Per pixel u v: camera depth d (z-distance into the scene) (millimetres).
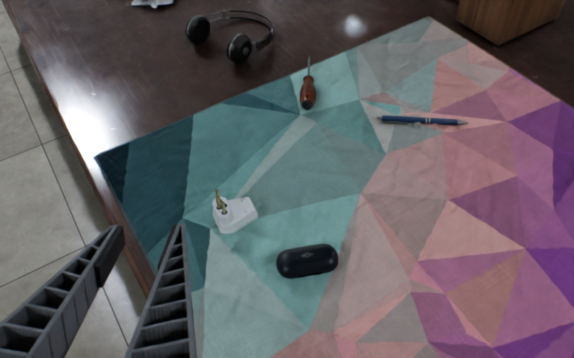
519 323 594
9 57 2535
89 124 843
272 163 773
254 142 804
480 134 804
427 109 846
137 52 978
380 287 629
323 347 580
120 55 973
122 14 1072
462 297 617
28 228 1824
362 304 614
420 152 781
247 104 866
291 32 1011
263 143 802
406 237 677
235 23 1038
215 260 660
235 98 877
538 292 619
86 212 1866
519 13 926
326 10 1062
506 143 789
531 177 742
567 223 686
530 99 857
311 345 582
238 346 583
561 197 716
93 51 984
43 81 929
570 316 598
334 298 620
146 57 966
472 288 625
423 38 984
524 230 680
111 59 965
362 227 690
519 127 813
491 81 892
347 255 661
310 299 620
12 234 1808
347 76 911
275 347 581
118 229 207
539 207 705
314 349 579
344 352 575
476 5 957
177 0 1105
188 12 1071
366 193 729
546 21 997
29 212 1873
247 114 849
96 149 804
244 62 948
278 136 812
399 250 664
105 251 190
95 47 993
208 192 738
